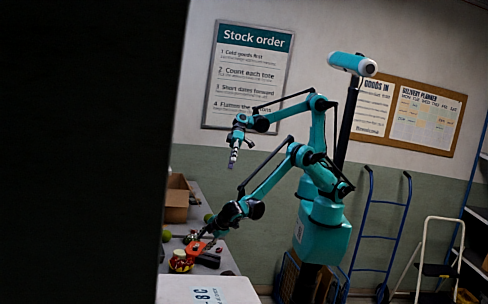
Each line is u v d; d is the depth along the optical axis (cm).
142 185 15.2
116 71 13.3
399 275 446.5
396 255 435.2
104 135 14.2
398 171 395.3
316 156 211.9
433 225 427.9
